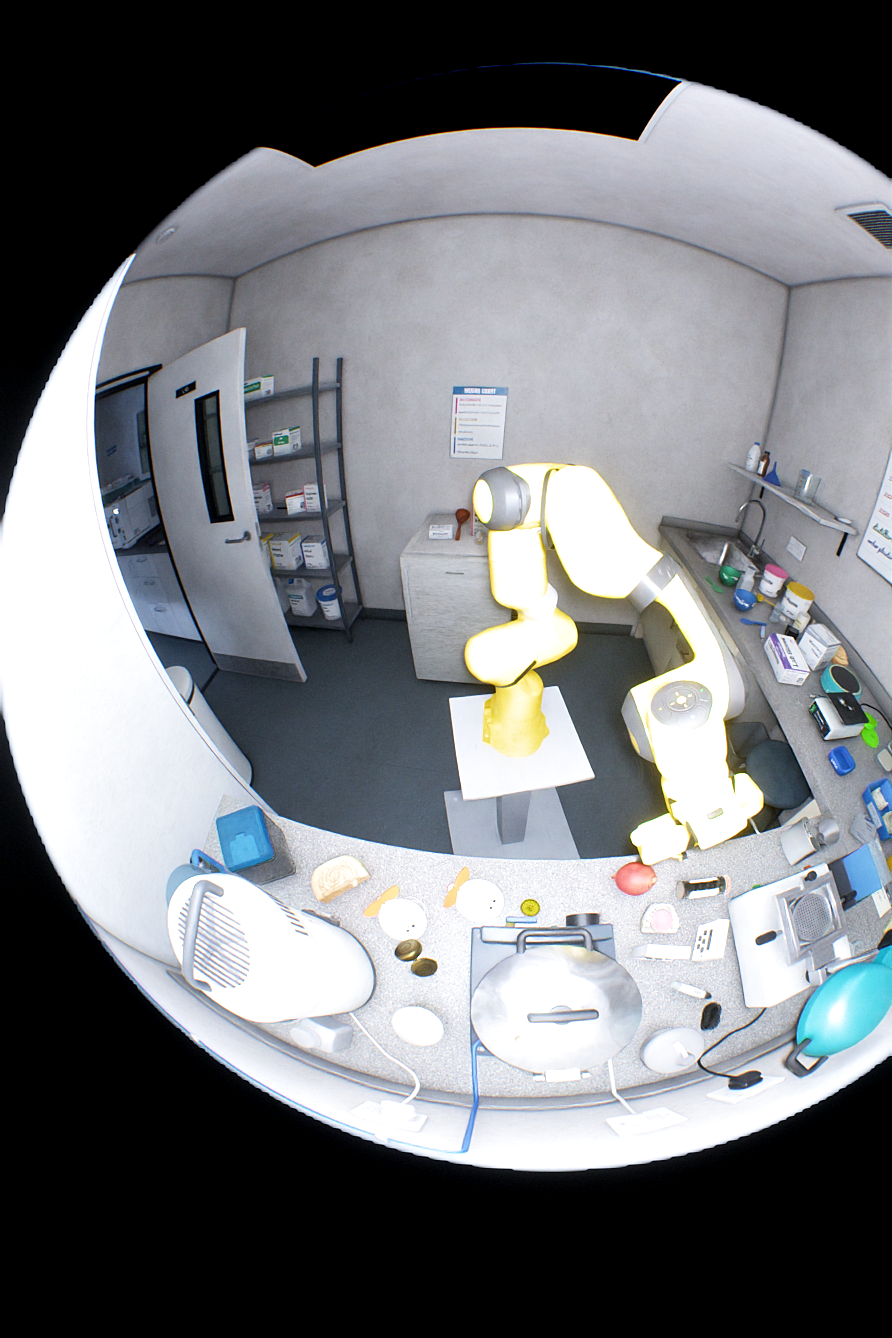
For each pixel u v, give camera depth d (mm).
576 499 461
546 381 1692
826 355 1138
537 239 1159
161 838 311
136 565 1431
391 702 1961
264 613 1619
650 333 1515
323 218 673
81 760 150
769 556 1909
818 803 730
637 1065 227
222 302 904
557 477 478
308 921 284
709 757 346
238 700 1698
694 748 342
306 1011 142
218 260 524
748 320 1397
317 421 1452
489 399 1735
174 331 658
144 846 248
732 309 1368
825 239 518
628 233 1120
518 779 866
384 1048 211
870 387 924
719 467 1983
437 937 440
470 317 1441
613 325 1495
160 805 346
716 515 2175
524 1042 198
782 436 1678
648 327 1494
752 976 333
